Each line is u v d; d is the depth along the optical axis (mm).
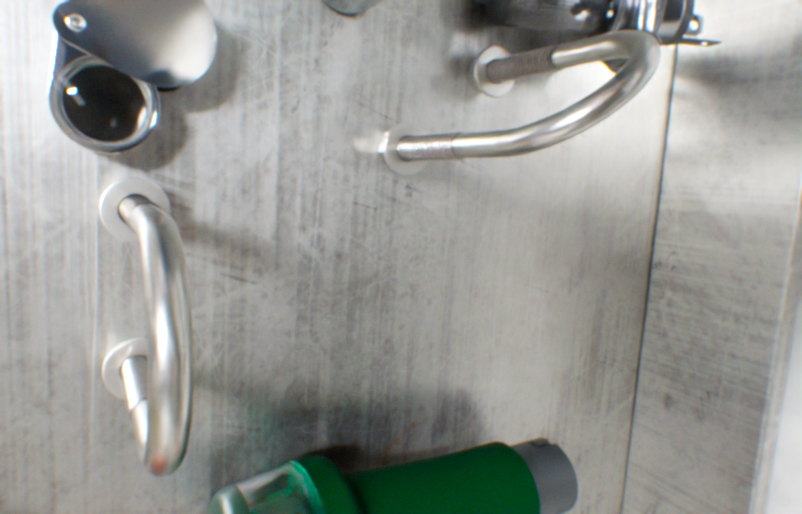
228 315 176
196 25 146
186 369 91
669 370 259
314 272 187
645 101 249
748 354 228
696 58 245
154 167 160
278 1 169
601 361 261
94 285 157
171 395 89
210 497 182
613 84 128
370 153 191
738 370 231
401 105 193
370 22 184
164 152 160
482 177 214
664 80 253
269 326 183
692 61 247
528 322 236
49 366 155
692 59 247
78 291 155
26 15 141
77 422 160
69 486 162
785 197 215
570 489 203
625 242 257
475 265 219
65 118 139
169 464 97
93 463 164
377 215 195
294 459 177
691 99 247
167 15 143
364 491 169
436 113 200
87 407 161
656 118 254
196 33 147
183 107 161
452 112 203
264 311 181
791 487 229
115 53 139
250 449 186
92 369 160
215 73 164
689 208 249
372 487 172
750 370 227
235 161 170
